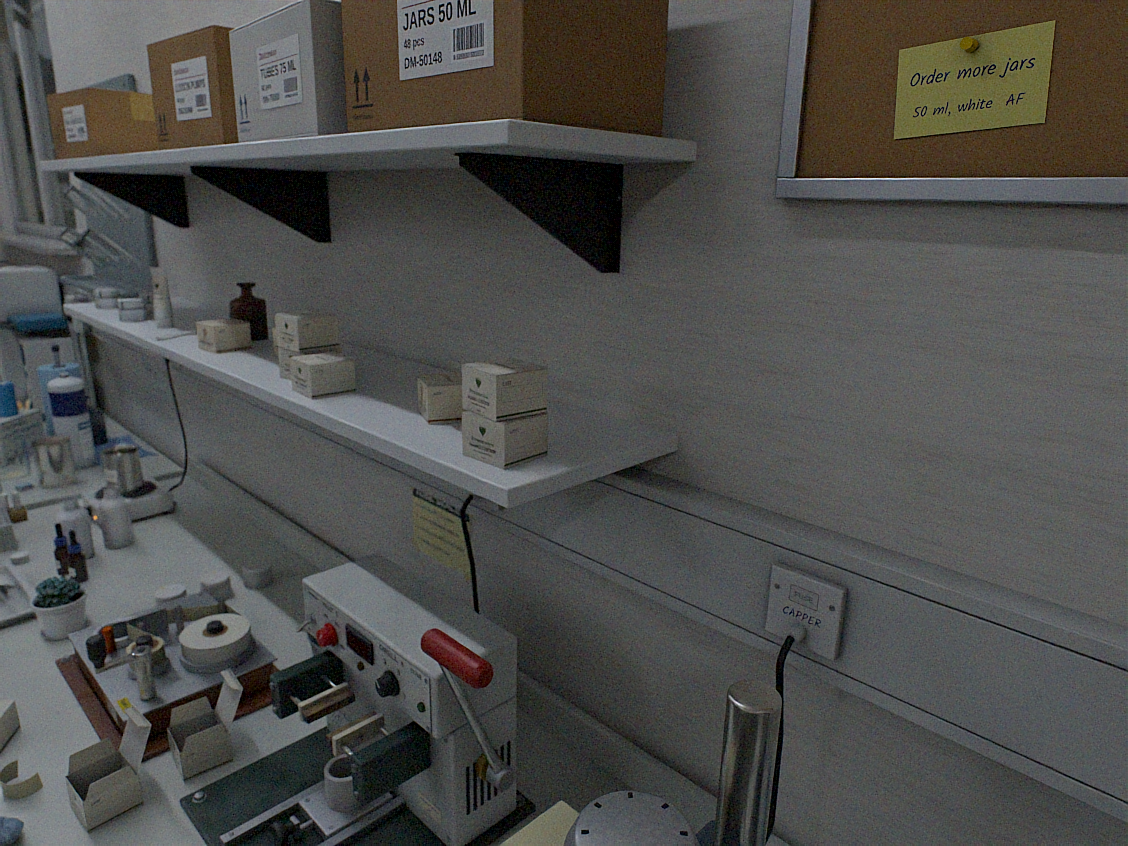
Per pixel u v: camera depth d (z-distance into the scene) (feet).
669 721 3.395
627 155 2.504
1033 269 2.081
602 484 3.215
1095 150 1.904
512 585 4.045
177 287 6.817
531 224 3.447
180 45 3.826
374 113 2.737
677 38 2.739
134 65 6.593
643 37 2.535
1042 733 2.142
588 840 1.464
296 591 5.156
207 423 6.898
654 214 2.952
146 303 5.731
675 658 3.299
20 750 3.625
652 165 2.917
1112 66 1.850
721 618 2.899
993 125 2.050
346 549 5.362
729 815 1.789
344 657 3.291
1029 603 2.183
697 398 2.965
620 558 3.218
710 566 2.882
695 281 2.874
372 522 5.019
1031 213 2.060
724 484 2.948
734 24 2.573
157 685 3.809
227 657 3.949
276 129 3.182
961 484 2.319
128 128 5.290
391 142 2.536
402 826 3.192
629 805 1.545
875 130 2.273
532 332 3.573
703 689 3.216
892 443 2.449
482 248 3.720
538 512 3.549
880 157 2.277
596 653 3.663
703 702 3.230
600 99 2.449
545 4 2.206
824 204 2.465
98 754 3.346
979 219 2.153
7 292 8.767
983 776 2.432
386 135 2.549
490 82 2.297
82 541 5.475
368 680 3.164
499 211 3.584
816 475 2.661
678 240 2.895
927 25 2.122
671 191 2.877
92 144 5.171
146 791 3.396
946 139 2.140
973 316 2.210
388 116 2.682
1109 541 2.069
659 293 3.004
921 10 2.126
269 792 3.357
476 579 3.868
